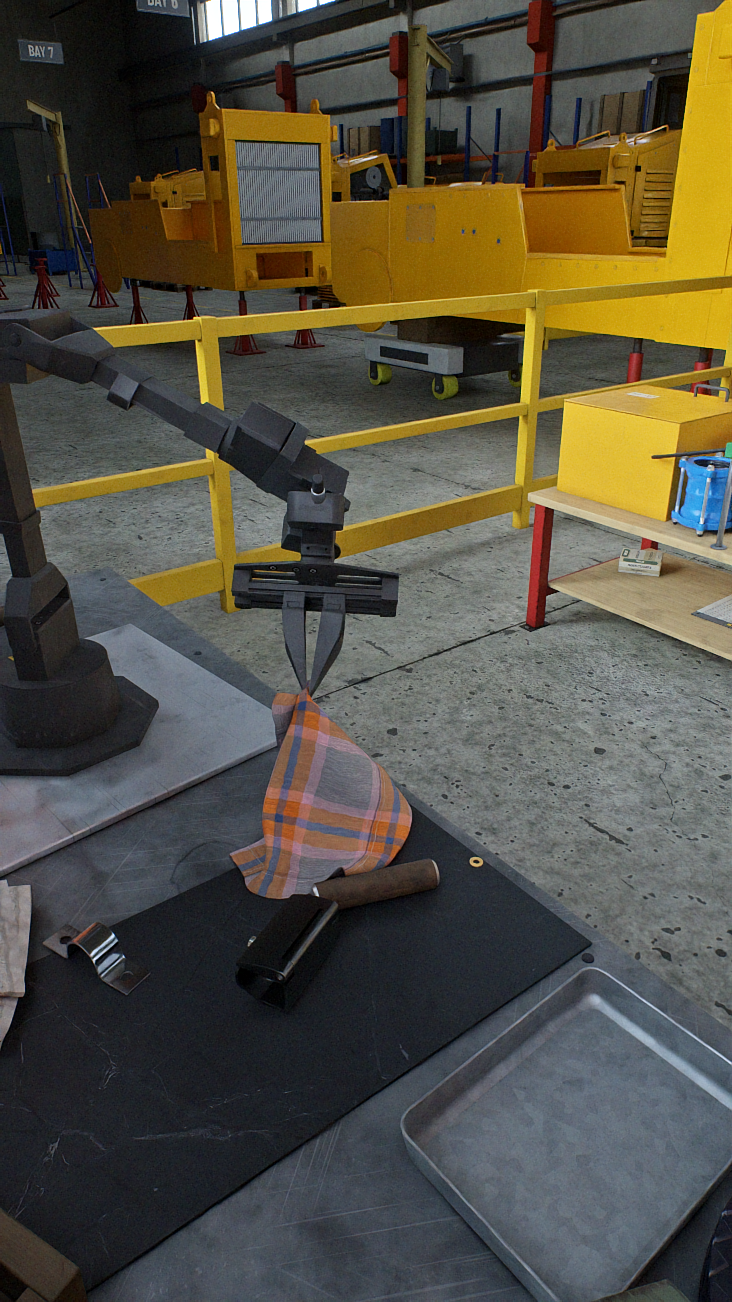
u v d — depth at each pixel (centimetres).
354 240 750.3
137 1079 59.6
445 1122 56.4
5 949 67.1
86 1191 52.8
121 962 68.7
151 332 286.2
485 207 623.9
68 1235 50.5
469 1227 51.0
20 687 91.3
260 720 100.5
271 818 77.8
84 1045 62.1
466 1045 62.2
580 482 300.4
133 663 113.6
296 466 81.9
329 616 76.1
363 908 74.0
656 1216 51.1
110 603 133.7
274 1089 58.8
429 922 72.5
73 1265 44.5
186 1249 50.1
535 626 327.1
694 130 481.1
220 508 324.2
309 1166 54.4
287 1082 59.3
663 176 1194.0
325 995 65.8
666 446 269.1
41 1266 44.5
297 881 76.7
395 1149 55.3
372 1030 63.0
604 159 1128.2
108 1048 61.9
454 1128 56.1
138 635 121.2
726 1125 56.1
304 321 318.5
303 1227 51.1
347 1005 65.0
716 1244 46.2
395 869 74.5
